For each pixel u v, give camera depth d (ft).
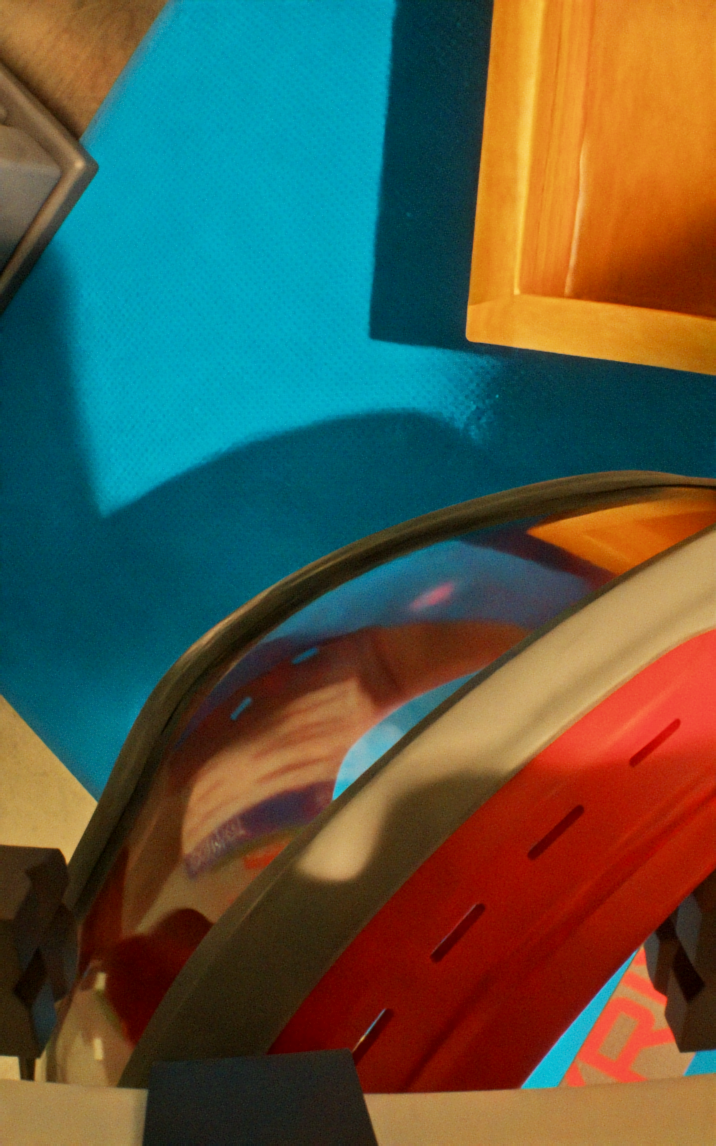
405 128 0.753
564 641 0.287
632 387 0.730
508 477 0.782
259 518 0.881
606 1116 0.168
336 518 0.850
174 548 0.923
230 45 0.794
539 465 0.771
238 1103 0.170
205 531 0.906
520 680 0.282
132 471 0.924
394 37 0.738
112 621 0.972
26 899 0.300
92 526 0.957
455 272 0.764
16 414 0.968
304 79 0.776
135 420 0.911
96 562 0.964
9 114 0.860
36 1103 0.173
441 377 0.787
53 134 0.847
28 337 0.942
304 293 0.817
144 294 0.878
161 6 0.812
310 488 0.854
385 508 0.829
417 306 0.782
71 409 0.939
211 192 0.830
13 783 1.088
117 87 0.845
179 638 0.944
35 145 0.836
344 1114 0.165
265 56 0.784
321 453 0.842
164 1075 0.181
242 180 0.817
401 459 0.814
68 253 0.903
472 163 0.739
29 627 1.021
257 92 0.795
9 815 1.104
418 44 0.732
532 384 0.760
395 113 0.753
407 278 0.781
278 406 0.849
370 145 0.767
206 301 0.853
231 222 0.828
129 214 0.868
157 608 0.946
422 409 0.798
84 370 0.923
